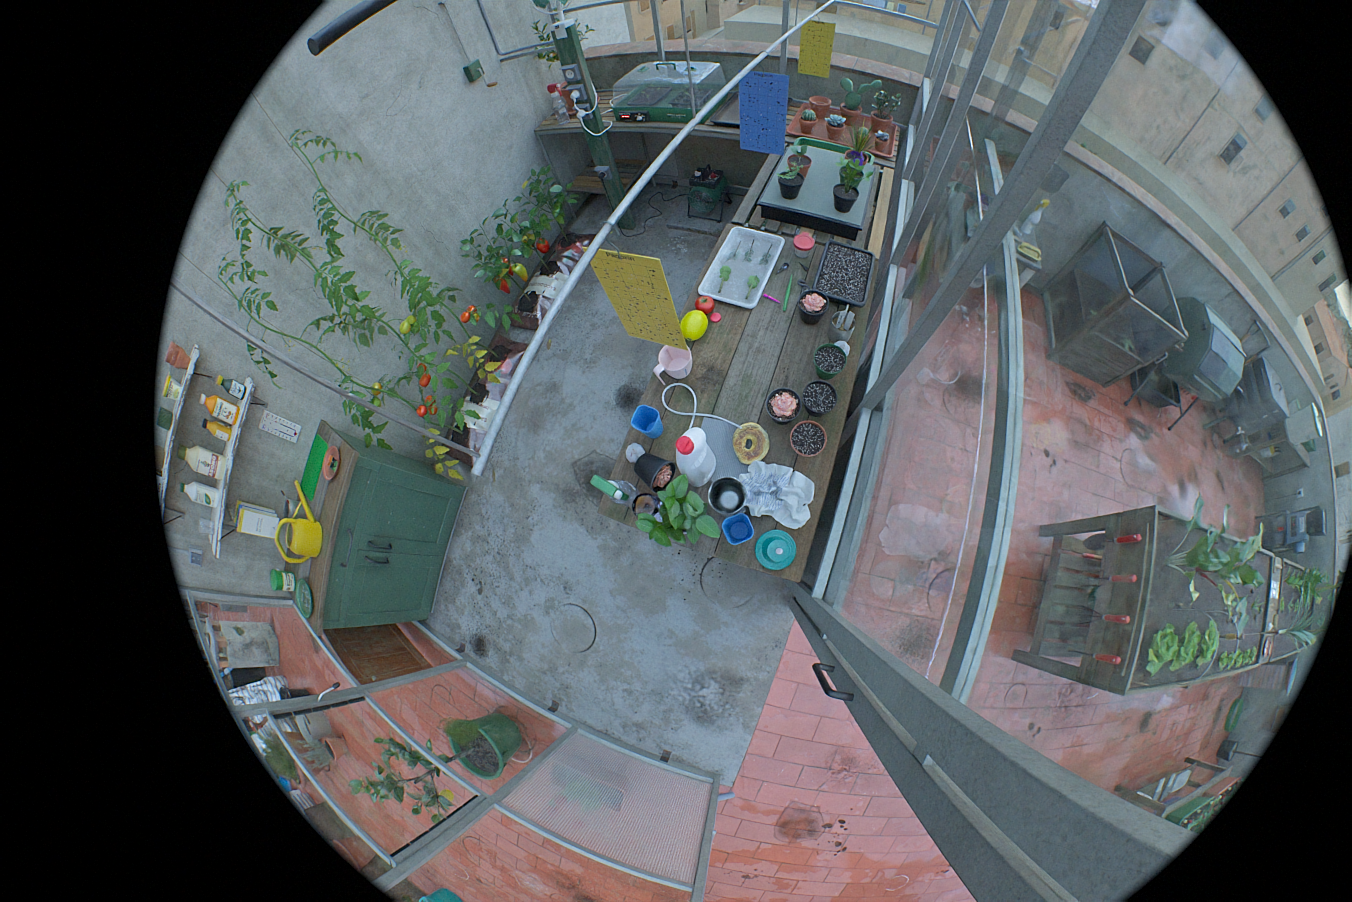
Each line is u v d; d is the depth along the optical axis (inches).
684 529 34.30
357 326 36.62
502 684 53.31
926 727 8.57
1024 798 3.82
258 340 2.54
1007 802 4.12
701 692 57.40
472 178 54.59
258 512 22.82
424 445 65.14
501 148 57.60
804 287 45.82
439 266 56.32
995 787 4.72
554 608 61.25
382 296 45.13
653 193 94.61
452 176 49.53
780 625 61.78
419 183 42.97
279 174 15.63
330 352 36.90
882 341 43.83
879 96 53.23
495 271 59.22
